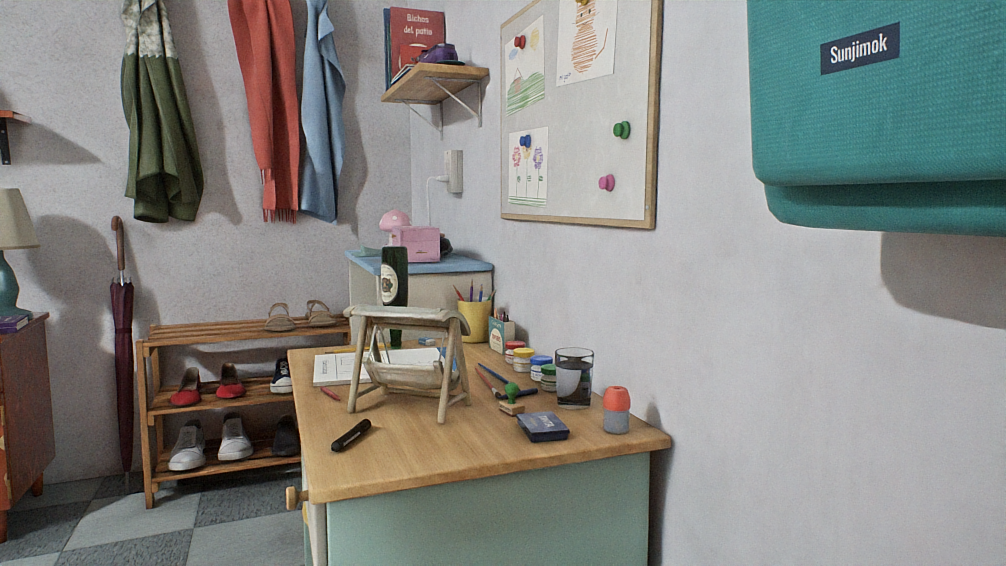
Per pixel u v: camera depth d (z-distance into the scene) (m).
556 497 0.843
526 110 1.276
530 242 1.321
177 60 1.984
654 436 0.870
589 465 0.855
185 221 2.113
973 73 0.311
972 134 0.316
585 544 0.867
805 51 0.397
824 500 0.646
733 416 0.764
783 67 0.415
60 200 1.991
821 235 0.633
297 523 1.799
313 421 0.931
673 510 0.888
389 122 2.300
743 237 0.734
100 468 2.116
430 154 2.069
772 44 0.420
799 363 0.666
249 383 2.173
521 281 1.377
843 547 0.628
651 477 0.936
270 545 1.687
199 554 1.651
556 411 0.971
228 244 2.165
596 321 1.070
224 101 2.111
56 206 1.989
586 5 1.027
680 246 0.845
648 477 0.890
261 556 1.637
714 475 0.802
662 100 0.869
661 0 0.854
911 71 0.338
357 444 0.843
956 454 0.522
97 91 1.990
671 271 0.866
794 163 0.419
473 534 0.807
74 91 1.971
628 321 0.975
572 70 1.081
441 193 1.963
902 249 0.556
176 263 2.119
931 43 0.327
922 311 0.542
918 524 0.556
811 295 0.647
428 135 2.082
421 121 2.163
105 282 2.057
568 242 1.155
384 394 1.050
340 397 1.043
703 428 0.818
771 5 0.416
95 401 2.088
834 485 0.634
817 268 0.639
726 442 0.778
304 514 1.178
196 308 2.155
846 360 0.613
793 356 0.673
